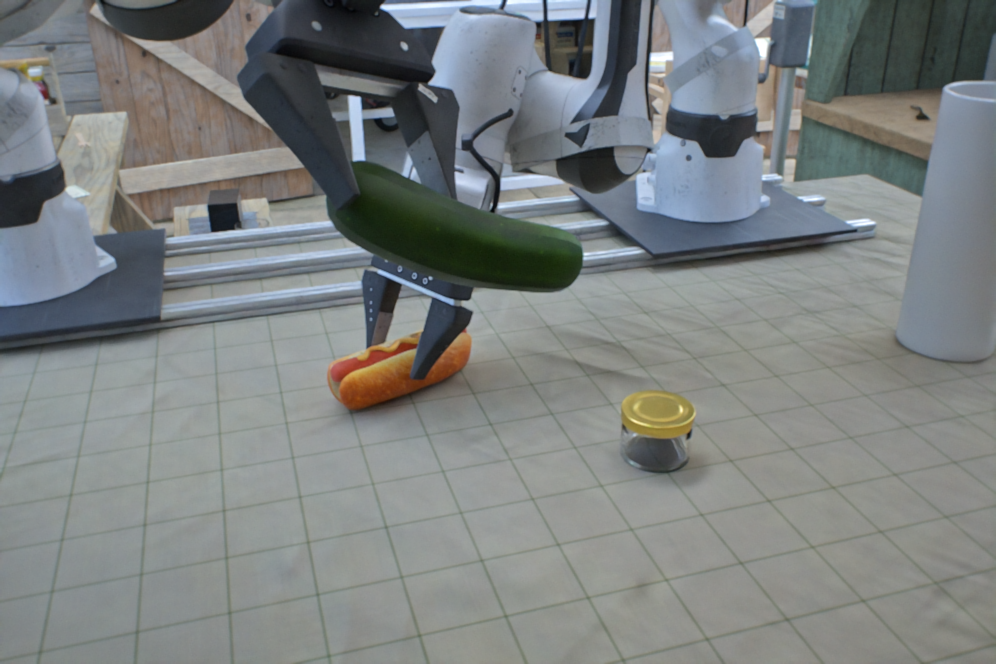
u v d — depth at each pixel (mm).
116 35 3669
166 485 750
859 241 1238
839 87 2003
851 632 595
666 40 4538
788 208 1284
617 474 757
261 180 4184
